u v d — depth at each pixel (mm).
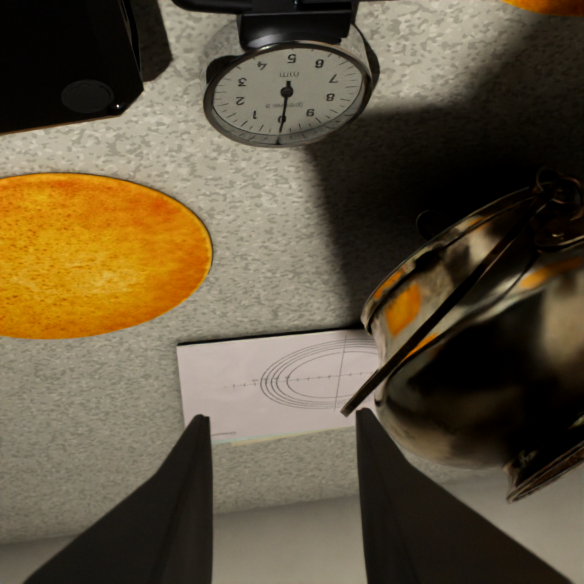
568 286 391
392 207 460
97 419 597
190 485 201
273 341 536
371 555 211
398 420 423
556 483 739
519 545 174
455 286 408
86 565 174
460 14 369
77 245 451
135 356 542
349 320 536
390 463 204
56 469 646
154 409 594
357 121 410
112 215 437
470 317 395
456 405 402
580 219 415
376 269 499
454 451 420
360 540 733
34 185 415
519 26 377
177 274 478
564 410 402
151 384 569
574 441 400
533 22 377
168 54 370
